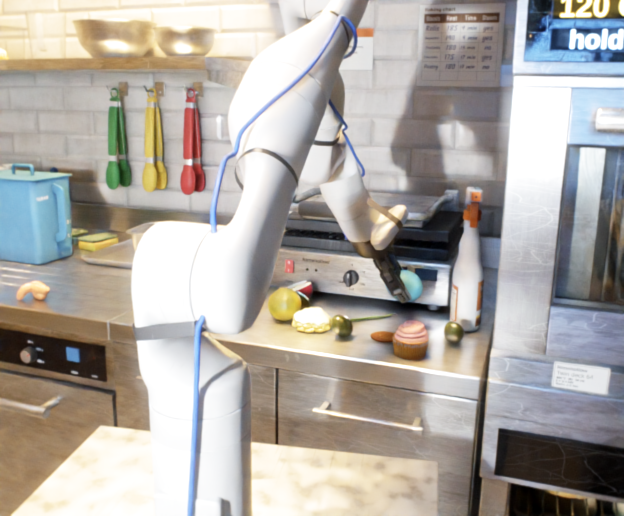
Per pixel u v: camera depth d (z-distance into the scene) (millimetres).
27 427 1380
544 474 898
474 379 1022
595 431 854
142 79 1924
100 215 2056
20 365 1365
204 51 1685
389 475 768
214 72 1607
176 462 555
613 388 846
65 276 1537
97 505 700
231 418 558
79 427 1329
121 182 2009
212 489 562
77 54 1981
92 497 714
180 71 1735
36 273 1559
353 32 705
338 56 688
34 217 1601
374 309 1338
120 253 1752
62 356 1315
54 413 1344
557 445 883
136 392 1259
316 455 809
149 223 1834
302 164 622
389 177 1741
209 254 514
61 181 1666
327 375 1107
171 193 1973
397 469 781
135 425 1277
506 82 1591
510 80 1587
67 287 1451
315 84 641
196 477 556
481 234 1691
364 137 1738
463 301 1200
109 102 1979
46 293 1346
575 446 875
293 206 1320
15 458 1414
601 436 864
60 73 1993
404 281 1193
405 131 1699
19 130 2118
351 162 1051
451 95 1641
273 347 1131
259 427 1180
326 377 1114
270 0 1746
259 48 1783
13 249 1646
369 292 1350
